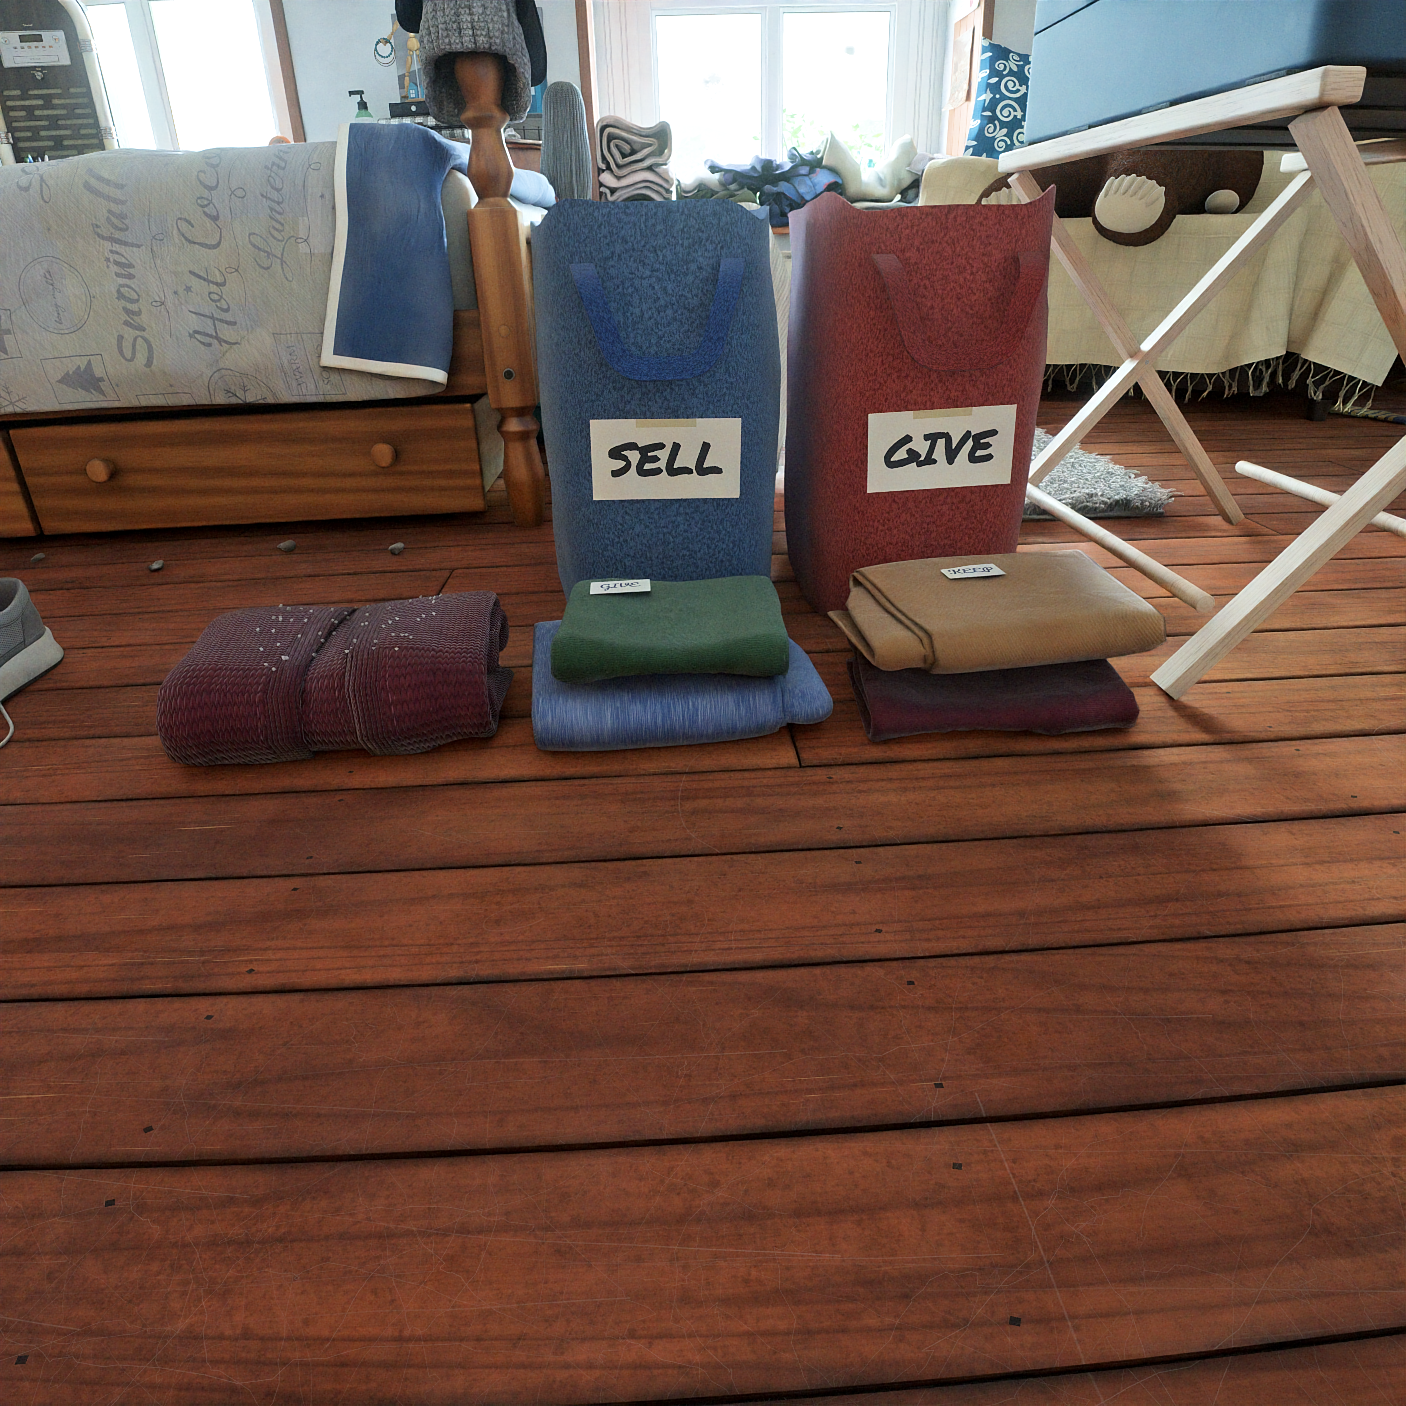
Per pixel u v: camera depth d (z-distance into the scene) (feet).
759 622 2.432
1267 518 4.372
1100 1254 1.200
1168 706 2.626
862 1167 1.337
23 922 1.897
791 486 3.725
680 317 2.731
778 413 3.111
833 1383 1.074
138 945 1.826
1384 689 2.678
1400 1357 1.054
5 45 9.050
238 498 4.491
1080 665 2.587
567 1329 1.139
